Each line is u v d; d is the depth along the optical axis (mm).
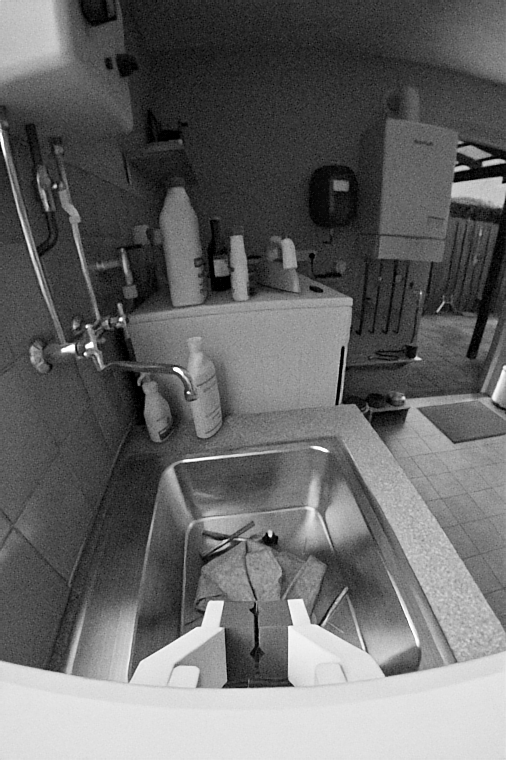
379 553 432
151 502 541
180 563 611
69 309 481
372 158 1261
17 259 334
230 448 663
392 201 1292
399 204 1301
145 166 889
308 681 64
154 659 56
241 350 725
